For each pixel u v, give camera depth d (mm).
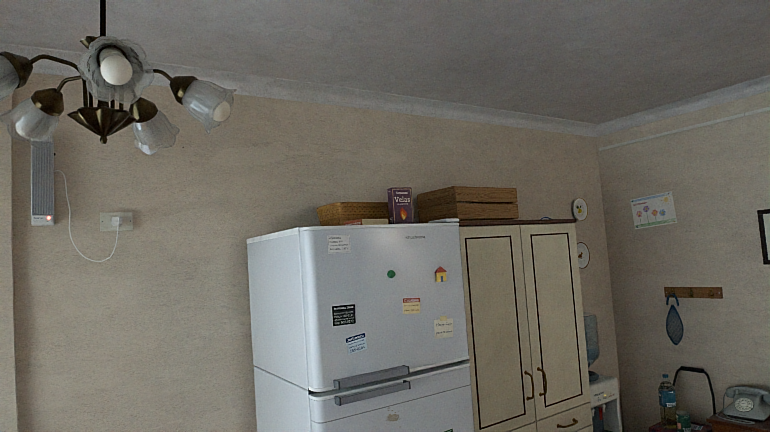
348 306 1667
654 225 3325
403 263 1805
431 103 2788
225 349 2109
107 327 1880
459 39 2001
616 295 3570
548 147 3383
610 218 3602
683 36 2094
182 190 2082
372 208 2134
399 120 2728
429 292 1855
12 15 1544
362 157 2576
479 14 1797
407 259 1817
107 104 950
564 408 2590
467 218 2430
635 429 3450
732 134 2909
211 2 1582
